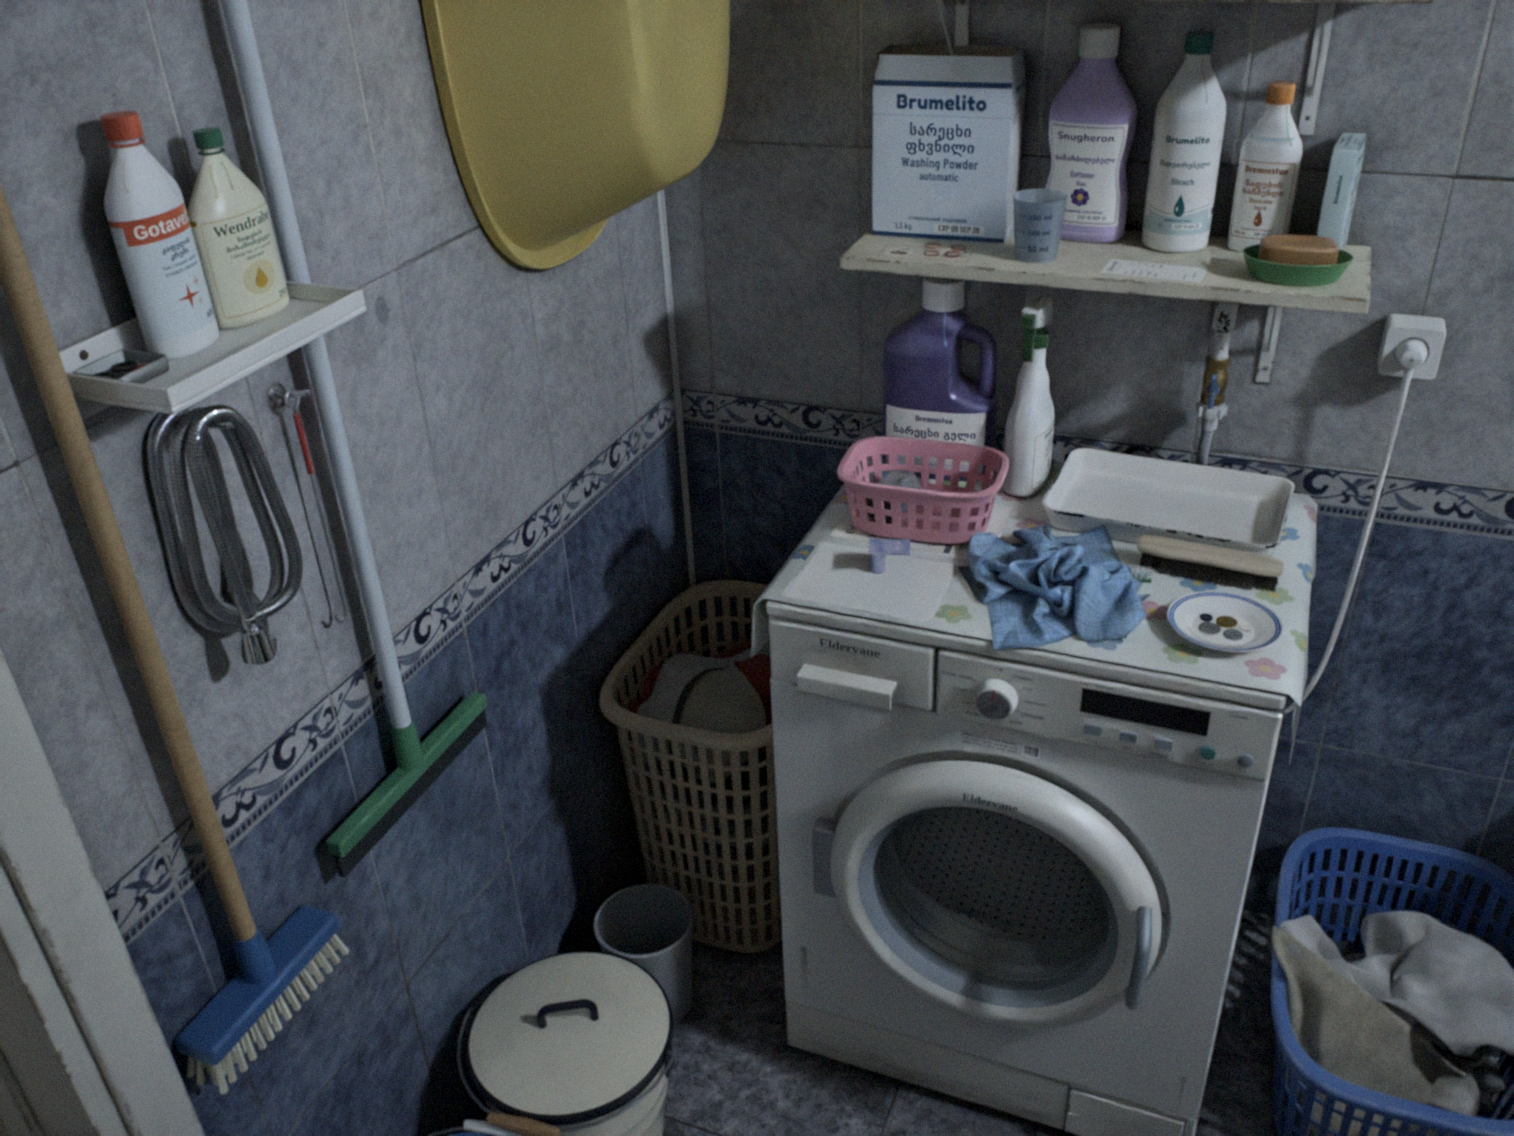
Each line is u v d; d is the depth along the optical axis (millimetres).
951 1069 1884
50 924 1116
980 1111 1918
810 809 1727
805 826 1746
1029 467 1739
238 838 1338
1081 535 1665
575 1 1384
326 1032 1532
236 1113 1404
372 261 1384
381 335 1418
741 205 1936
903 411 1782
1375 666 1916
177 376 1066
